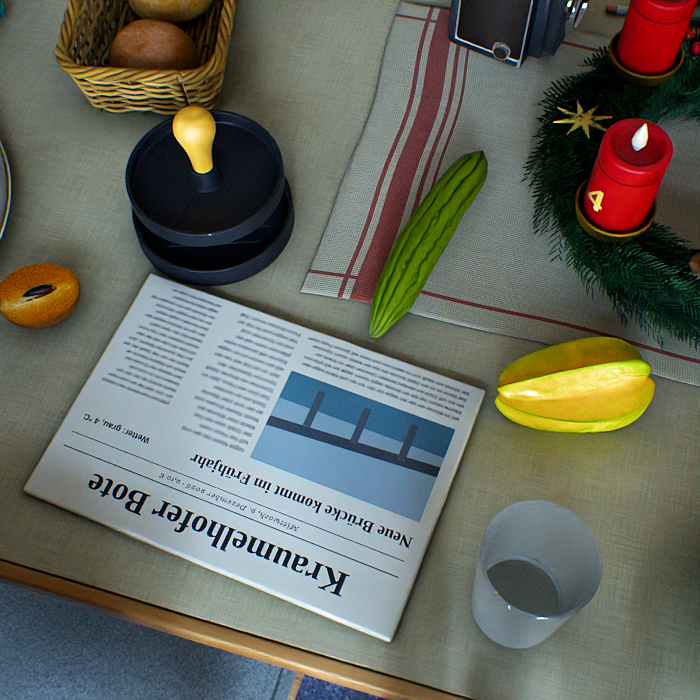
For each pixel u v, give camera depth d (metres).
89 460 0.712
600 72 0.812
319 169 0.842
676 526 0.690
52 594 0.683
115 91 0.836
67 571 0.682
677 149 0.843
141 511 0.694
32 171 0.847
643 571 0.675
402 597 0.662
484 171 0.805
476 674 0.645
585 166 0.754
